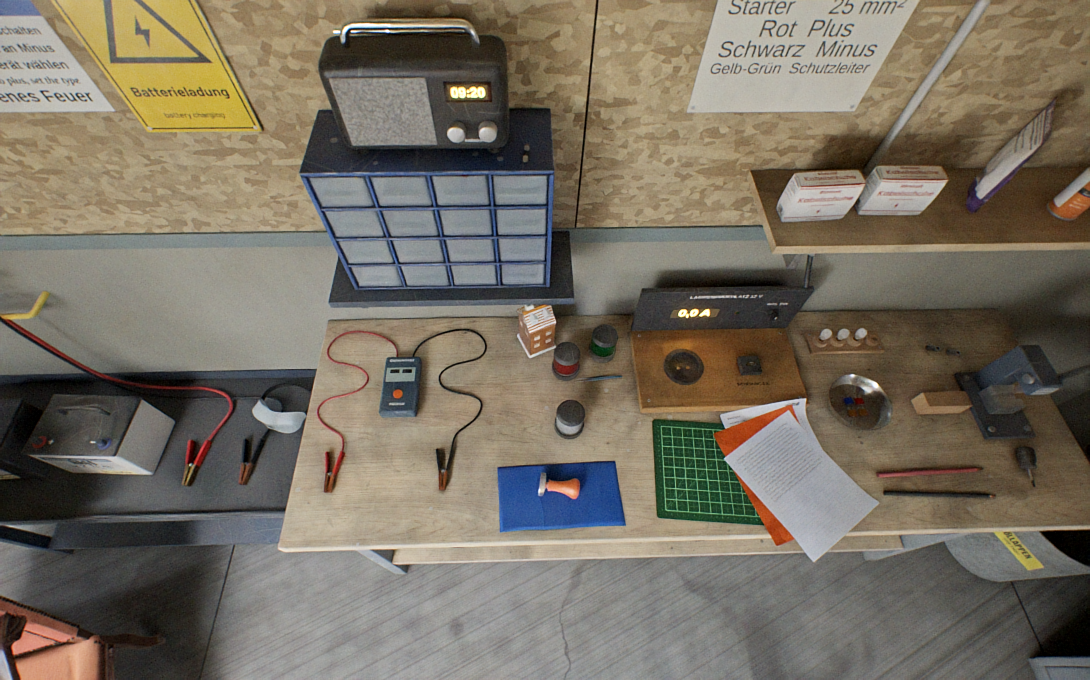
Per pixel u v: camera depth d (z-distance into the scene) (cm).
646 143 97.0
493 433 126.8
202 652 177.9
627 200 109.1
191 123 90.1
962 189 100.8
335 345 139.1
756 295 126.5
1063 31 81.4
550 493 119.2
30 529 197.8
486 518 116.4
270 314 140.8
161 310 137.8
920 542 167.4
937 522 117.2
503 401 131.2
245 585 188.7
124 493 150.9
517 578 191.0
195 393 167.5
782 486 120.3
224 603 185.7
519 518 116.2
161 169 98.9
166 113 88.3
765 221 96.7
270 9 75.3
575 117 91.9
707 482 120.8
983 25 80.2
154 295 132.2
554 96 88.3
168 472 154.2
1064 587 191.7
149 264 122.0
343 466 122.2
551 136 86.0
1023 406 125.9
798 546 174.5
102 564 191.8
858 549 174.3
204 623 182.4
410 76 70.9
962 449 126.1
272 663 176.5
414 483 120.3
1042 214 97.6
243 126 90.9
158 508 148.8
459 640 180.6
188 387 167.6
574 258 124.6
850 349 139.0
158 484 152.4
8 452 142.3
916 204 94.6
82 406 141.1
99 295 131.6
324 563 192.9
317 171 81.0
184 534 186.1
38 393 166.9
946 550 197.8
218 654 177.6
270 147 95.4
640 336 138.2
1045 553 162.5
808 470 122.4
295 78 84.3
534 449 124.8
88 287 128.7
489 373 135.3
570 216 112.6
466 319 143.9
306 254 120.6
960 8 78.0
